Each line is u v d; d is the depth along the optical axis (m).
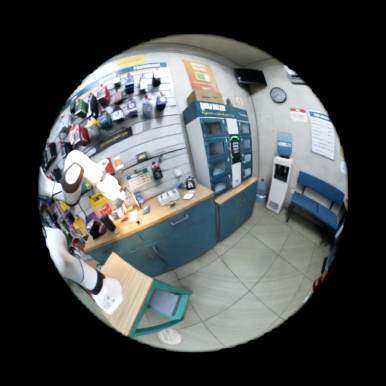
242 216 1.161
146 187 0.810
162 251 0.706
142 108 0.521
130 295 0.180
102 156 0.509
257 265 0.742
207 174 0.799
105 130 0.438
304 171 0.759
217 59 0.406
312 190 0.671
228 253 1.022
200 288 0.702
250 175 1.087
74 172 0.123
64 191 0.090
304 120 0.388
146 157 0.595
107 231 0.517
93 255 0.375
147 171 0.761
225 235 1.117
